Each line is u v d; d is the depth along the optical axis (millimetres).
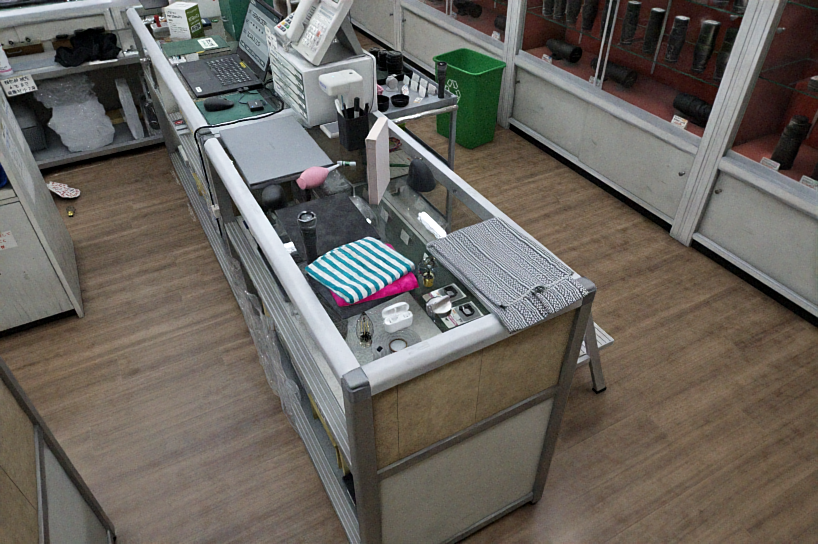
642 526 1789
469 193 1570
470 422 1360
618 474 1927
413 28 4655
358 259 1281
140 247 2942
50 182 3323
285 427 2089
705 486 1889
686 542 1749
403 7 4648
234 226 2024
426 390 1197
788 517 1805
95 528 1609
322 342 1164
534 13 3411
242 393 2211
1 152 2043
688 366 2284
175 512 1845
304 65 1821
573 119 3354
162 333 2465
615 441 2025
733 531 1773
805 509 1824
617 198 3231
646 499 1857
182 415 2135
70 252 2789
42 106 3813
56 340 2442
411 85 2484
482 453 1482
